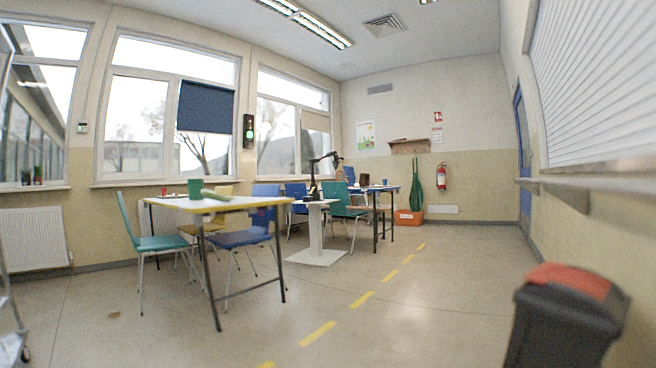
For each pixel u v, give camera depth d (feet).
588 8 1.451
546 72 4.346
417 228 12.653
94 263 5.111
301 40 11.011
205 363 2.693
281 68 12.534
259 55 11.212
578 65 2.428
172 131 8.036
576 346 1.063
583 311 1.095
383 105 15.199
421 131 13.787
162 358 2.520
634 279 0.983
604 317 0.869
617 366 0.782
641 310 0.749
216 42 9.066
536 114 5.761
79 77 4.433
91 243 5.118
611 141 1.843
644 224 0.958
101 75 5.141
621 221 1.407
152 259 7.038
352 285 6.033
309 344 3.516
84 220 4.974
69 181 4.542
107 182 5.886
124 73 5.972
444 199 13.130
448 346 3.001
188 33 7.829
